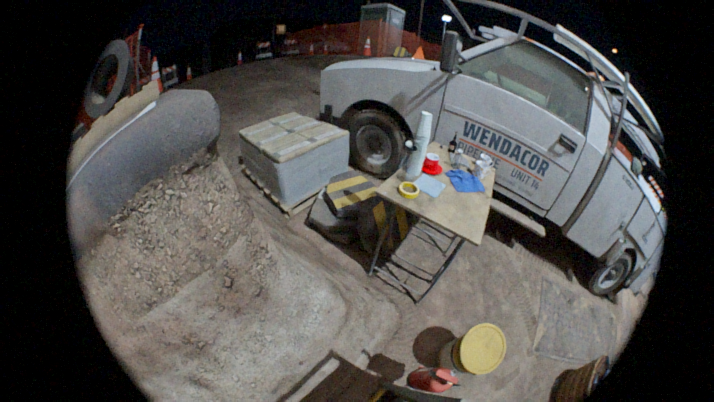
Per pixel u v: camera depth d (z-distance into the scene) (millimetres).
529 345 835
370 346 901
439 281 1400
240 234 382
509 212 1492
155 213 204
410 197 887
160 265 206
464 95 1326
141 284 158
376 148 2170
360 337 871
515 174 1357
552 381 423
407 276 1432
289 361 550
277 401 445
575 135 834
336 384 688
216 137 281
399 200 876
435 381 471
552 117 928
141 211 173
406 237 1734
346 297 928
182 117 199
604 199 744
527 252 1613
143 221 180
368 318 964
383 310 1074
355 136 2245
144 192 173
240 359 400
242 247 394
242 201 392
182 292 248
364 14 5078
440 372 427
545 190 1212
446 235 1779
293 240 1316
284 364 528
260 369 443
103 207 82
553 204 1199
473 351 674
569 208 1083
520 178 1339
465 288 1344
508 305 1179
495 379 692
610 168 625
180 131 204
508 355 826
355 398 695
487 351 658
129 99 283
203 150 264
